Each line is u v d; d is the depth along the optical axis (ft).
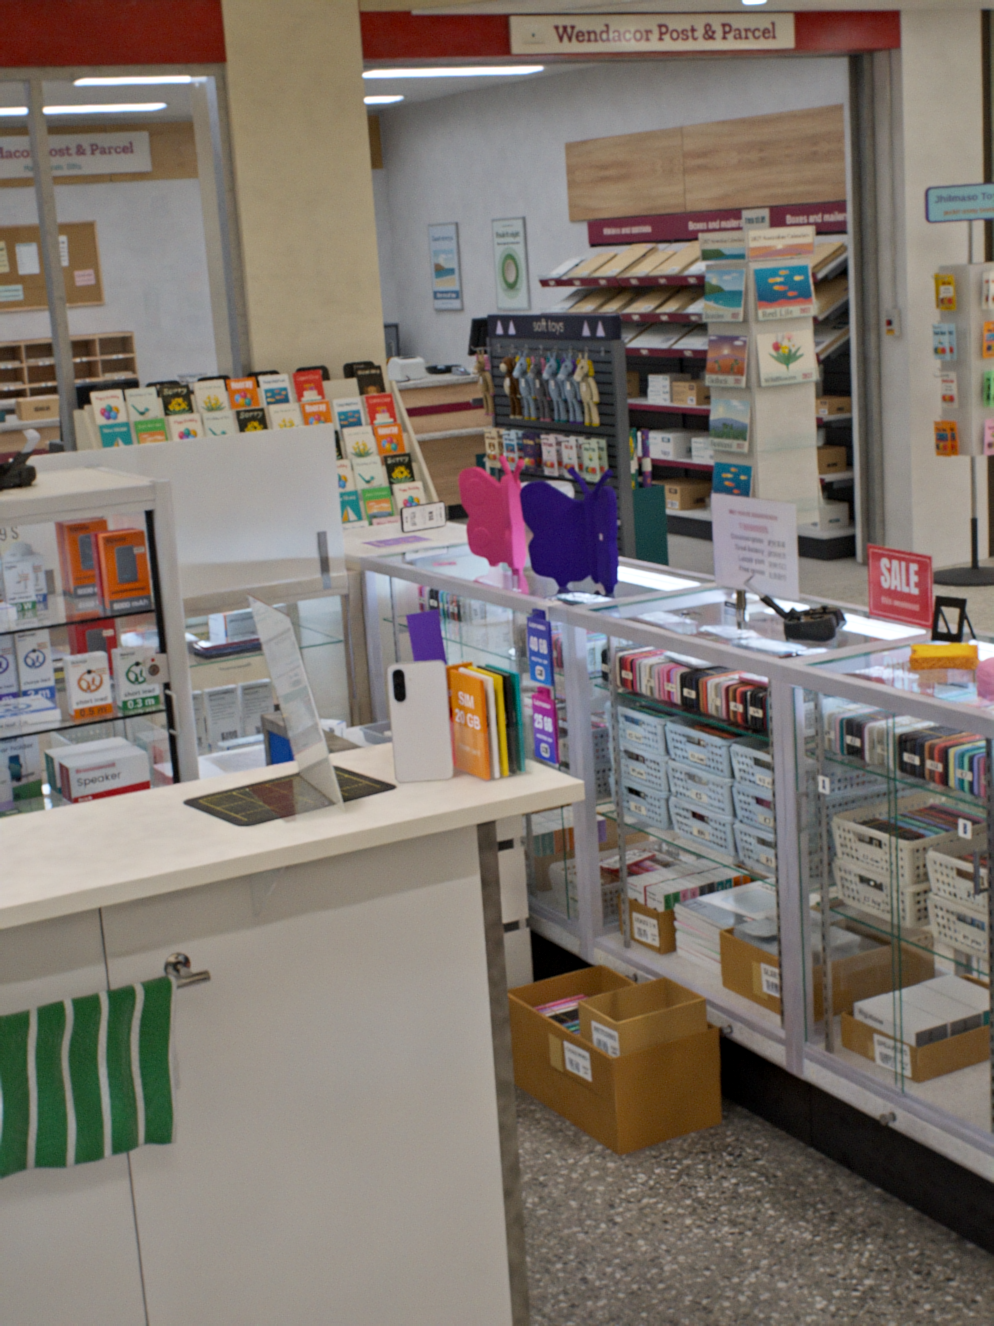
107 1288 8.340
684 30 29.264
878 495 33.340
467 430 42.094
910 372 32.366
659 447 38.856
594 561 15.103
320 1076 8.672
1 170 45.666
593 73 41.253
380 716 17.699
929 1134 11.588
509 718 8.629
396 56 27.233
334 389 26.999
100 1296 8.331
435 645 9.189
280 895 8.441
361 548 17.907
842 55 32.078
